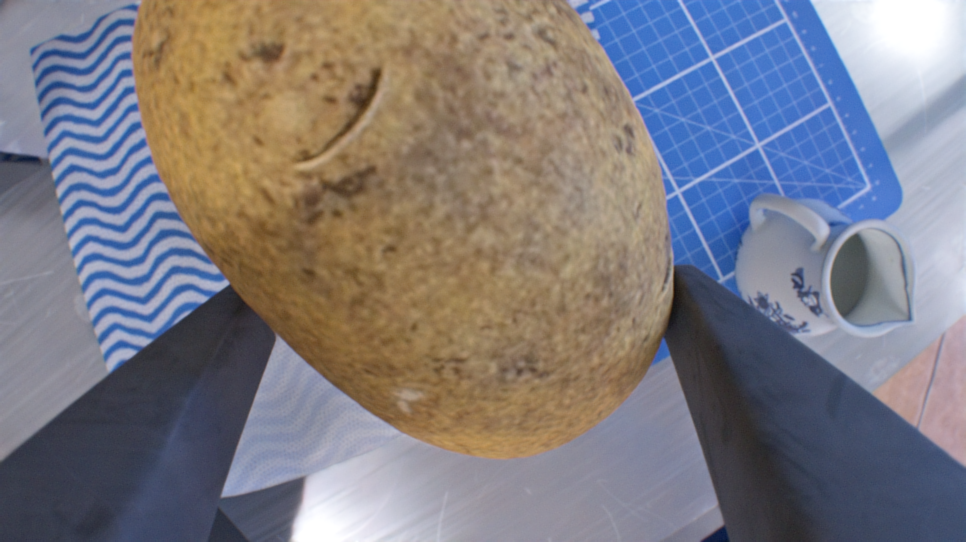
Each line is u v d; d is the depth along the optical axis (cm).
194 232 8.2
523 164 7.4
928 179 31.7
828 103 31.1
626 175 8.3
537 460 32.0
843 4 31.0
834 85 31.0
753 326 9.3
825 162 31.3
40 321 30.9
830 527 5.9
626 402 32.0
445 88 6.9
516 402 8.6
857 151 31.3
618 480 32.2
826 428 7.3
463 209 7.2
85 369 31.1
